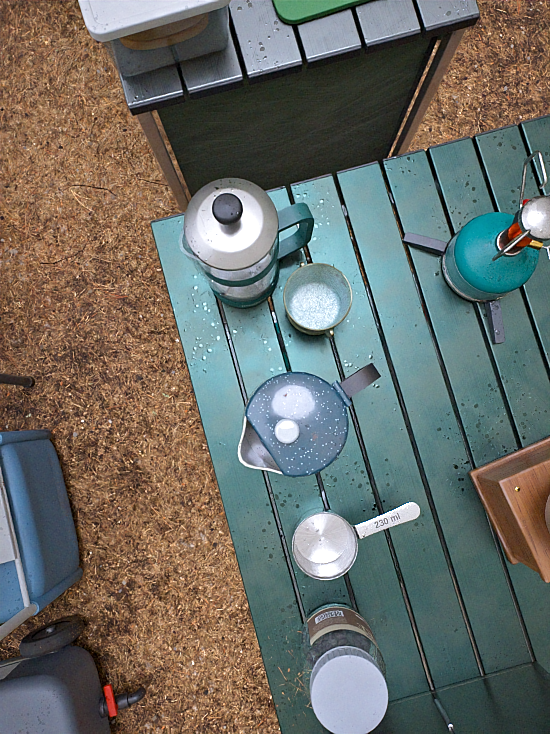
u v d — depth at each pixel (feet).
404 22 1.965
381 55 2.205
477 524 2.113
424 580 2.093
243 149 2.622
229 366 2.176
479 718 1.819
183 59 1.954
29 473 3.817
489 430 2.148
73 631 4.020
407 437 2.146
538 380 2.167
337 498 2.124
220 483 2.131
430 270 2.212
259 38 1.961
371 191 2.245
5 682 3.629
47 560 3.740
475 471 2.096
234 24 1.967
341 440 1.575
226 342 2.186
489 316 2.168
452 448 2.142
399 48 2.195
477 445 2.143
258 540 2.110
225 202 1.500
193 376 2.173
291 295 2.130
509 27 4.833
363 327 2.190
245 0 1.975
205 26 1.945
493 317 2.146
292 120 2.480
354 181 2.249
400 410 2.157
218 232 1.600
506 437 2.145
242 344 2.185
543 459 1.880
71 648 4.066
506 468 2.010
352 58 2.170
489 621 2.078
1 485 3.514
